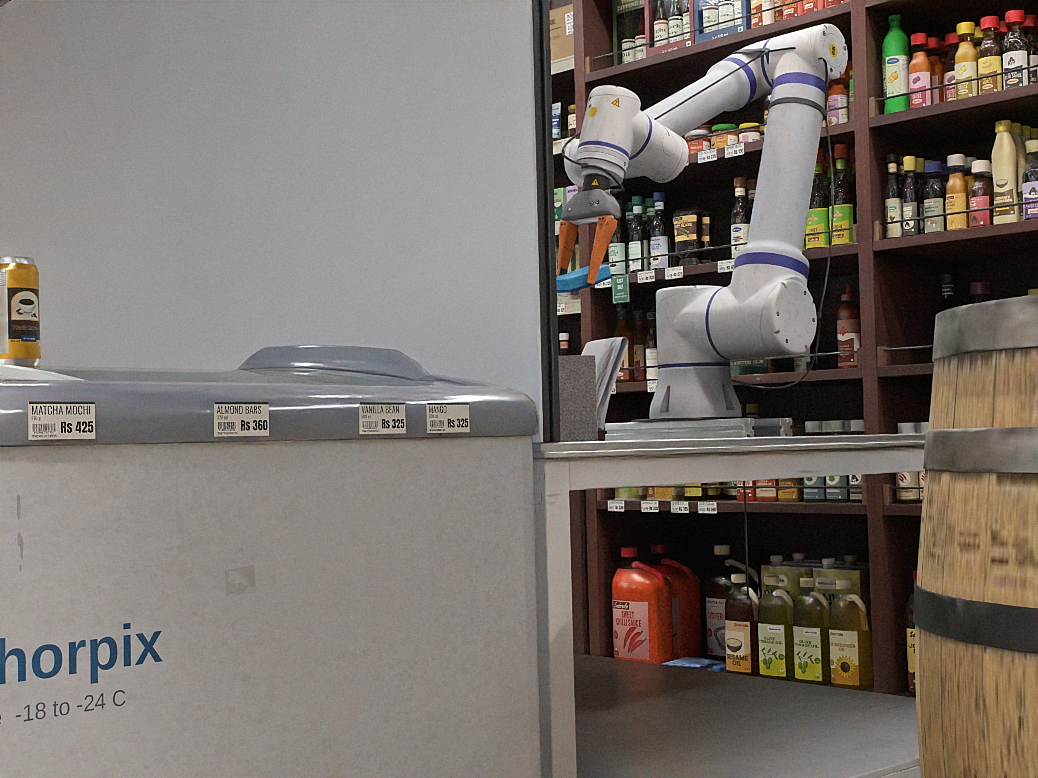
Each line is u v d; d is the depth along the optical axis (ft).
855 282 13.199
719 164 12.981
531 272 5.875
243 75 7.533
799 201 10.068
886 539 11.506
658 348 10.431
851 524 13.201
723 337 9.984
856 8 11.694
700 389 10.182
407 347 6.482
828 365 13.392
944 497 5.041
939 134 11.948
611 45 14.101
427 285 6.379
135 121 8.409
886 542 11.504
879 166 11.690
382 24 6.640
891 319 11.713
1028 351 4.680
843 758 7.569
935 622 5.015
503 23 6.016
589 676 10.386
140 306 8.349
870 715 8.711
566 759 5.887
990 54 11.035
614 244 13.689
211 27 7.777
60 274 9.134
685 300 10.242
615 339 9.883
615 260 13.681
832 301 13.369
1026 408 4.661
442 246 6.303
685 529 14.552
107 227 8.663
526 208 5.901
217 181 7.721
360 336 6.749
